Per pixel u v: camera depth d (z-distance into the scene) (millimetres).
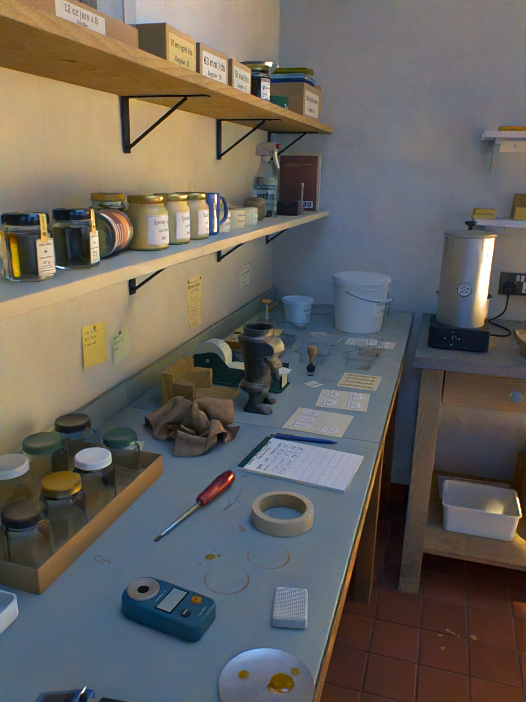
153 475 1076
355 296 2064
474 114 2218
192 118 1653
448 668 1814
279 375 1411
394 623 2000
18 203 1016
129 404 1438
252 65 1566
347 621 2001
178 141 1583
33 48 785
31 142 1031
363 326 2112
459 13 2144
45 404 1148
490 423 2514
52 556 806
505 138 2075
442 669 1812
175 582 820
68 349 1203
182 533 932
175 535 926
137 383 1466
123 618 751
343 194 2439
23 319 1061
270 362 1384
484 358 1862
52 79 1066
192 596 755
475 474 2594
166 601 744
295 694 643
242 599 790
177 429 1209
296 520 928
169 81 1062
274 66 1731
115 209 1069
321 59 2324
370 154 2365
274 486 1077
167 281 1608
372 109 2318
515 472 2494
